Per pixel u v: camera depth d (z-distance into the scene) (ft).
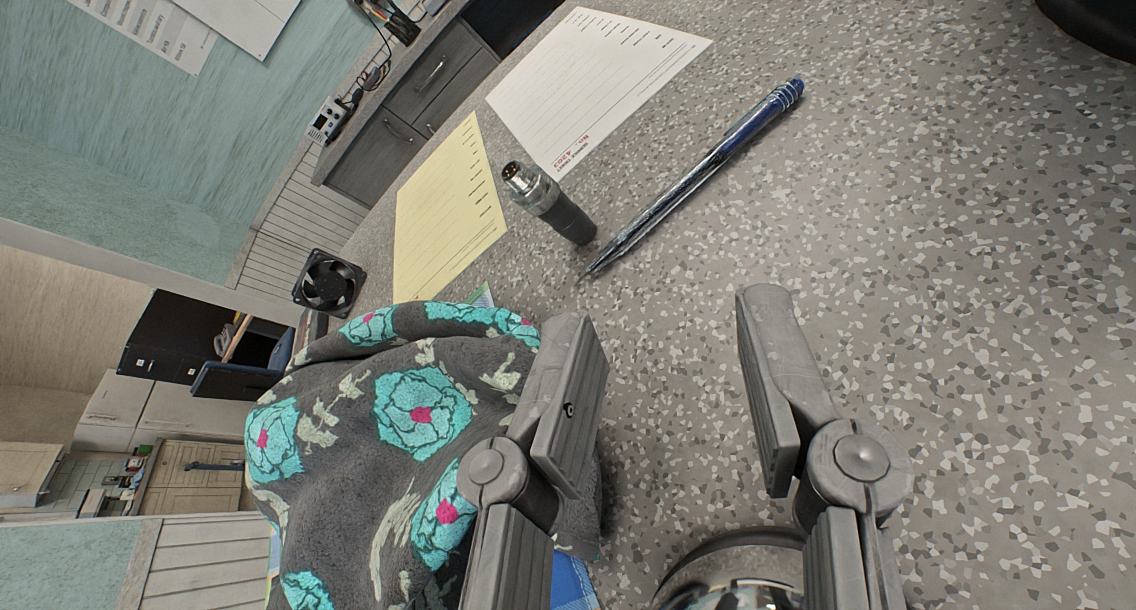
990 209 0.305
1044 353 0.248
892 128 0.392
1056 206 0.272
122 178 3.970
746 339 0.243
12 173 2.989
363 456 0.536
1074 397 0.228
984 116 0.332
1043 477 0.224
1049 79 0.301
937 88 0.372
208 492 8.641
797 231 0.427
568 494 0.252
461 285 0.806
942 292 0.312
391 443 0.555
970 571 0.230
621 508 0.430
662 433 0.439
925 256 0.331
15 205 2.886
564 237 0.605
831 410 0.175
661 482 0.415
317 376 0.615
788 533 0.294
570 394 0.257
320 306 1.105
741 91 0.554
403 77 3.783
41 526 2.022
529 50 1.126
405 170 1.371
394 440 0.556
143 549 2.379
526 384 0.271
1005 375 0.261
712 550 0.320
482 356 0.492
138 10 3.048
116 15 2.994
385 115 4.013
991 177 0.312
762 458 0.223
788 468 0.183
